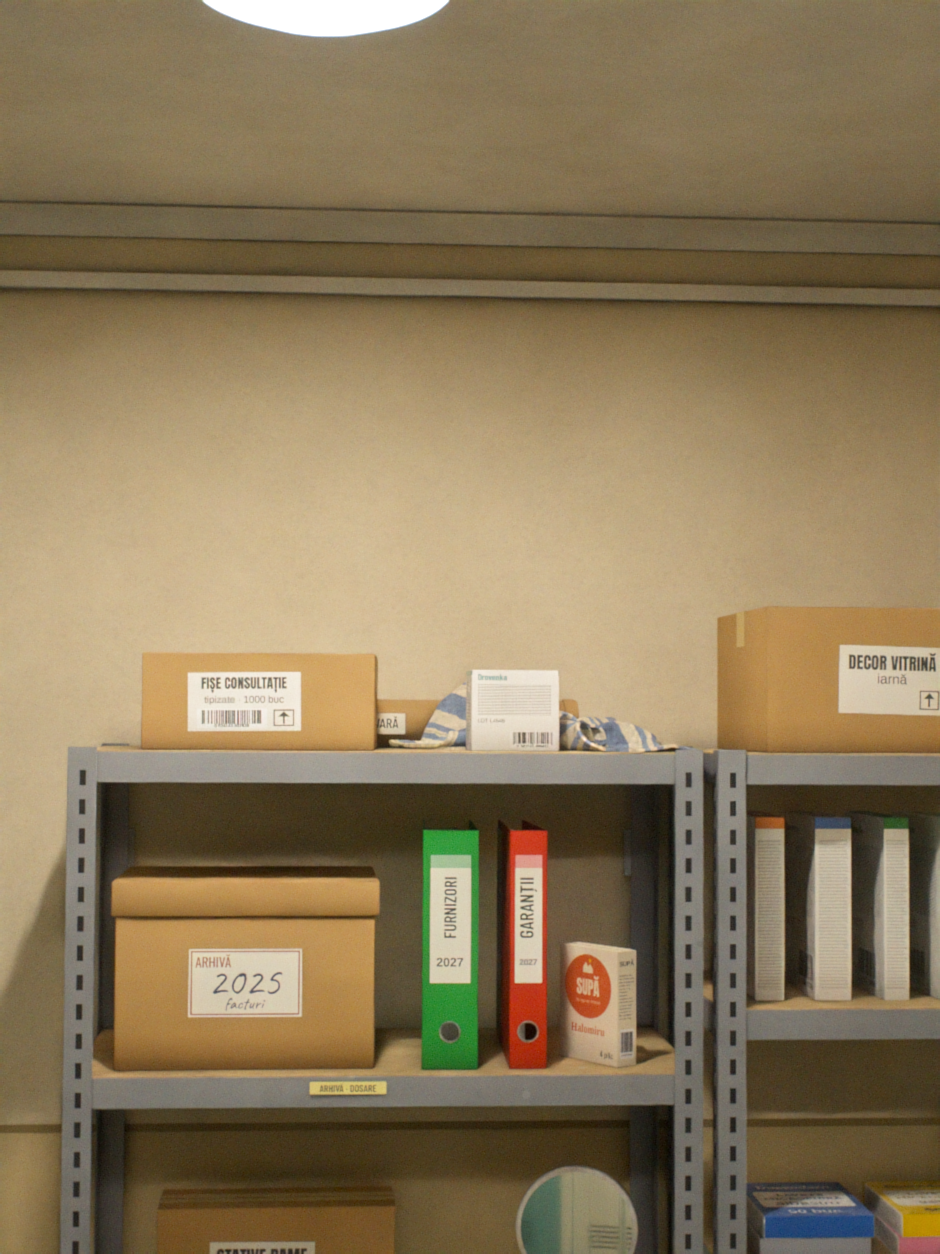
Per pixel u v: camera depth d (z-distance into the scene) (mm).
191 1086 2561
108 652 2995
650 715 3046
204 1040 2605
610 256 3075
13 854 2971
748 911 2747
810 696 2683
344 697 2621
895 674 2696
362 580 3026
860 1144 3038
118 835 2959
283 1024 2615
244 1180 2972
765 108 2505
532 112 2527
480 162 2756
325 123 2579
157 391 3018
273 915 2616
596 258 3074
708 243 3082
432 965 2624
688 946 2610
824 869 2698
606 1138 3012
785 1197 2730
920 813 2834
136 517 3007
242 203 2983
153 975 2604
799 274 3095
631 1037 2657
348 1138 2985
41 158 2749
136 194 2935
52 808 2978
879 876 2724
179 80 2409
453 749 2746
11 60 2339
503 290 3045
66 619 2993
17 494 2996
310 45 2281
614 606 3050
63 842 2977
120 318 3019
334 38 2257
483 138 2642
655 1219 2968
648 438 3066
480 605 3036
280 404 3030
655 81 2402
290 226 3034
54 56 2324
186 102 2495
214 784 2996
